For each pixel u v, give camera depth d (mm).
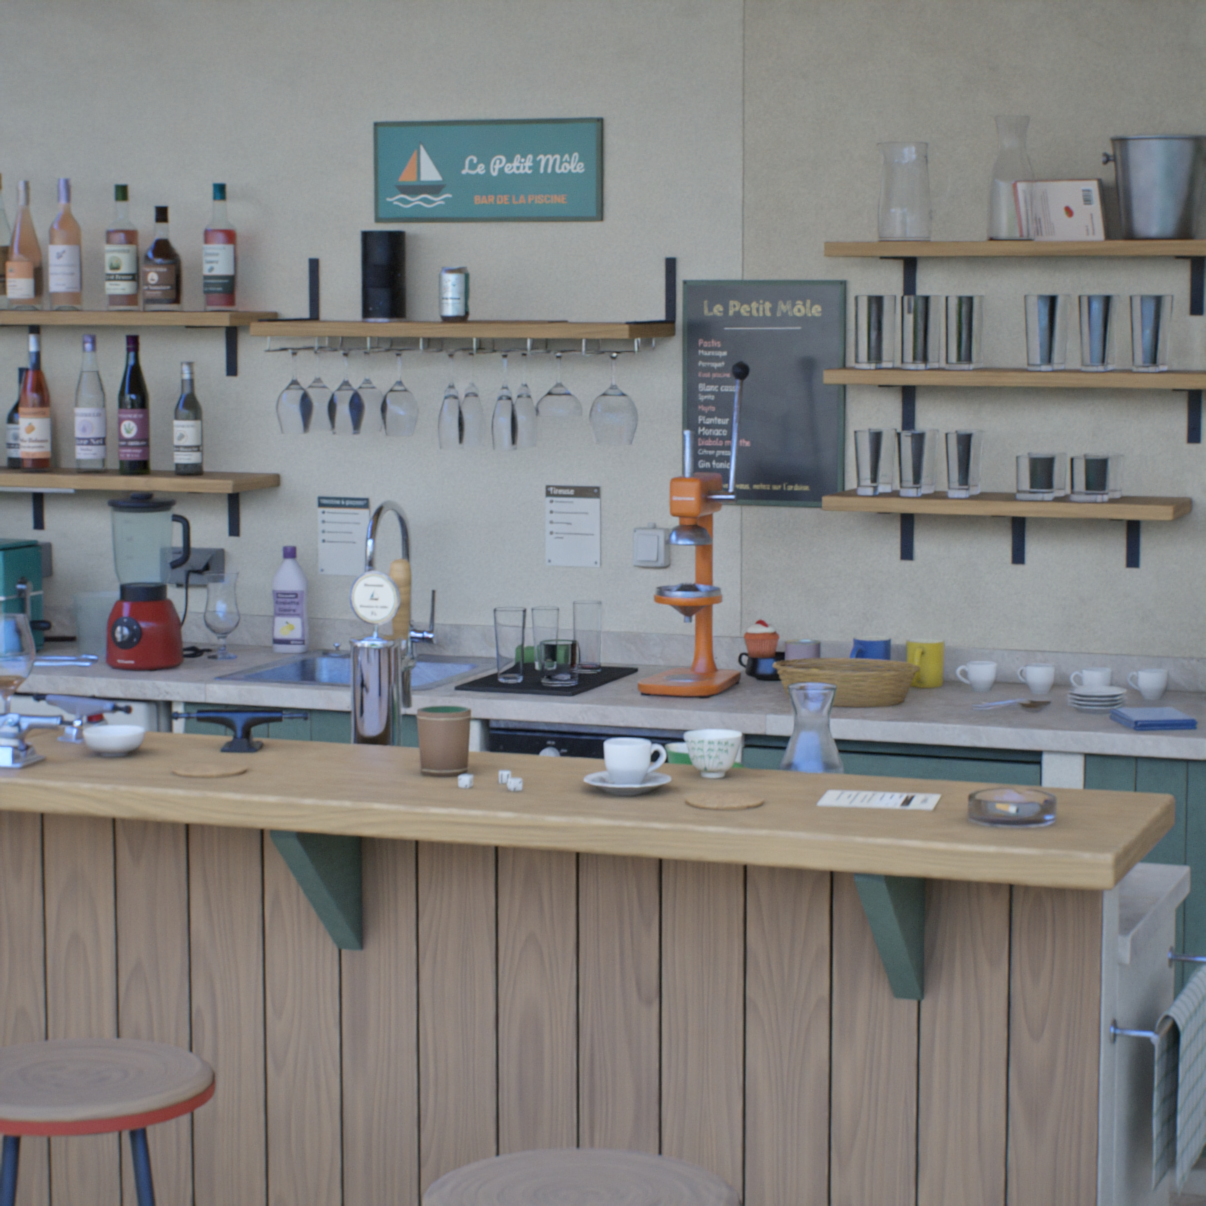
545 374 6449
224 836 4119
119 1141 4235
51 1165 4278
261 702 6082
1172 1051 3945
